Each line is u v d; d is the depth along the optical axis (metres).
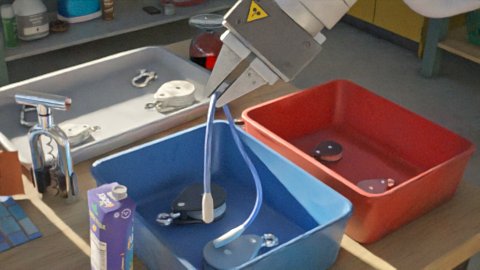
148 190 0.926
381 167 1.015
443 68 3.418
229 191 0.952
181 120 1.112
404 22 3.513
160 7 3.612
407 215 0.878
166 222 0.861
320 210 0.834
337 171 1.003
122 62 1.294
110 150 1.044
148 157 0.904
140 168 0.902
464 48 3.148
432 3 0.527
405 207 0.861
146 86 1.242
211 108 0.619
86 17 3.397
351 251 0.848
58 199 0.934
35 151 0.892
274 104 1.017
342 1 0.594
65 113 1.145
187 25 3.873
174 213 0.874
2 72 3.013
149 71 1.300
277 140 0.917
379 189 0.931
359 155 1.044
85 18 3.396
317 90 1.067
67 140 0.876
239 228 0.791
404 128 1.012
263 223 0.889
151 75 1.251
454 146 0.944
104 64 1.269
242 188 0.957
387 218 0.844
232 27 0.607
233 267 0.771
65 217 0.898
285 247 0.717
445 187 0.910
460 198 0.954
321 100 1.082
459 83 3.265
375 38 3.758
